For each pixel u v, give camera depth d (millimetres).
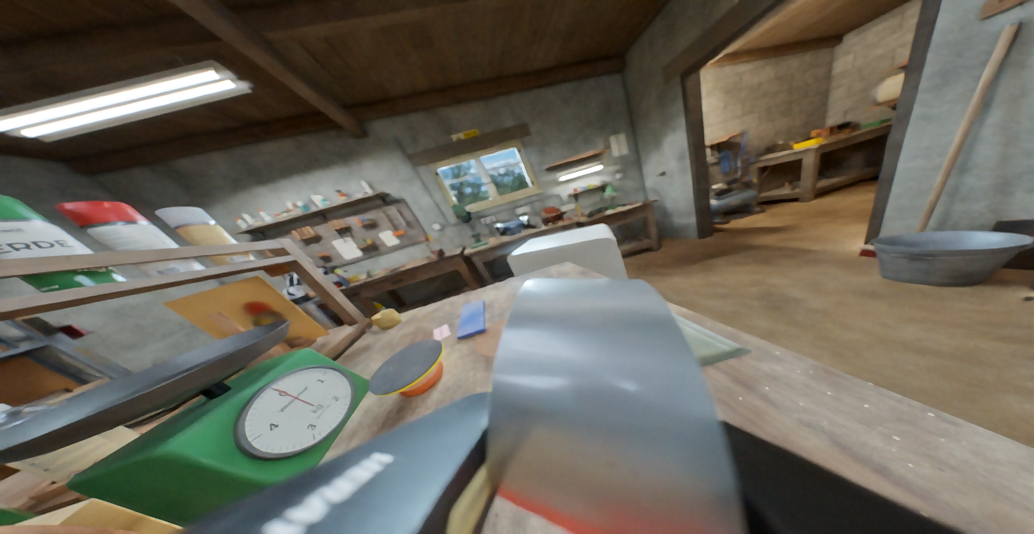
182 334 1816
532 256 948
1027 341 630
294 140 1873
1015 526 99
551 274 661
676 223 2405
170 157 1755
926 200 1033
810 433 149
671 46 1639
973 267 812
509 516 153
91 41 956
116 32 959
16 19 861
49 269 259
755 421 165
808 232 1686
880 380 642
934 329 735
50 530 90
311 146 1907
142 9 920
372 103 1826
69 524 102
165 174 1812
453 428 51
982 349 643
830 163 2770
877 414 149
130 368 1543
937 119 922
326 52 1301
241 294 524
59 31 926
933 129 939
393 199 2162
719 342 239
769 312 1019
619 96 2173
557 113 2135
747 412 172
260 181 1934
